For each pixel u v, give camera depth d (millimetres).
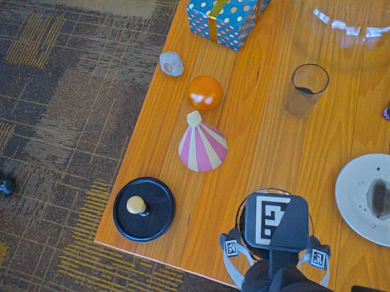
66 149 1538
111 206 648
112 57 1697
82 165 1497
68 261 1349
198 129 537
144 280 1283
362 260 556
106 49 1721
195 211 622
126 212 619
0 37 1849
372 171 598
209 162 623
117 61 1683
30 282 1340
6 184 1431
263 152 646
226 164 648
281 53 722
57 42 1782
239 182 631
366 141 627
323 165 622
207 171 647
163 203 615
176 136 684
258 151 648
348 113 652
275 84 697
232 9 679
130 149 688
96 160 1497
